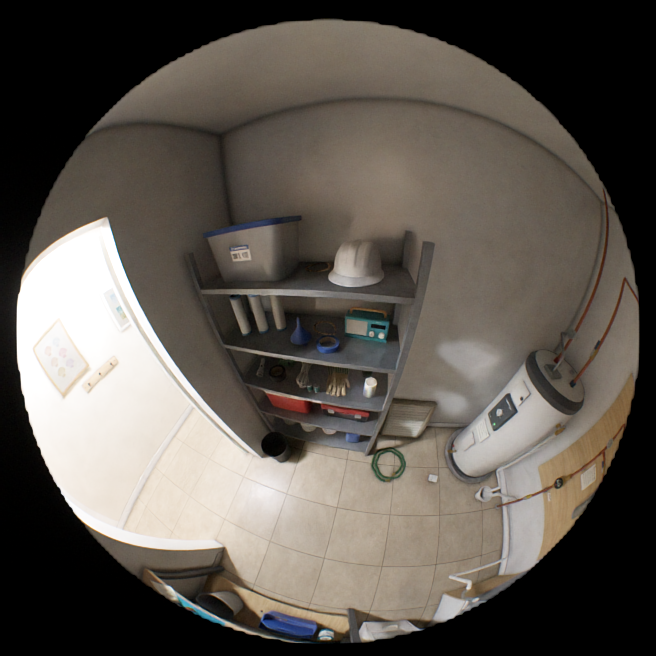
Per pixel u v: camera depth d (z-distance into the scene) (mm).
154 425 1313
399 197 657
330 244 870
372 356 816
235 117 442
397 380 771
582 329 520
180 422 1664
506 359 973
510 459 766
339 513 1077
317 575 638
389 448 1514
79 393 579
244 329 962
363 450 1439
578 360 539
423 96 307
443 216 649
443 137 431
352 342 904
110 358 913
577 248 393
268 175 701
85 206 166
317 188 711
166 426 1466
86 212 180
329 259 920
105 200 232
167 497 967
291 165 657
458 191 559
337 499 1177
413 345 1114
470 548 583
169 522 766
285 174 689
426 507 1014
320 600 436
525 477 710
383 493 1185
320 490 1247
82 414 567
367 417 1193
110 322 907
